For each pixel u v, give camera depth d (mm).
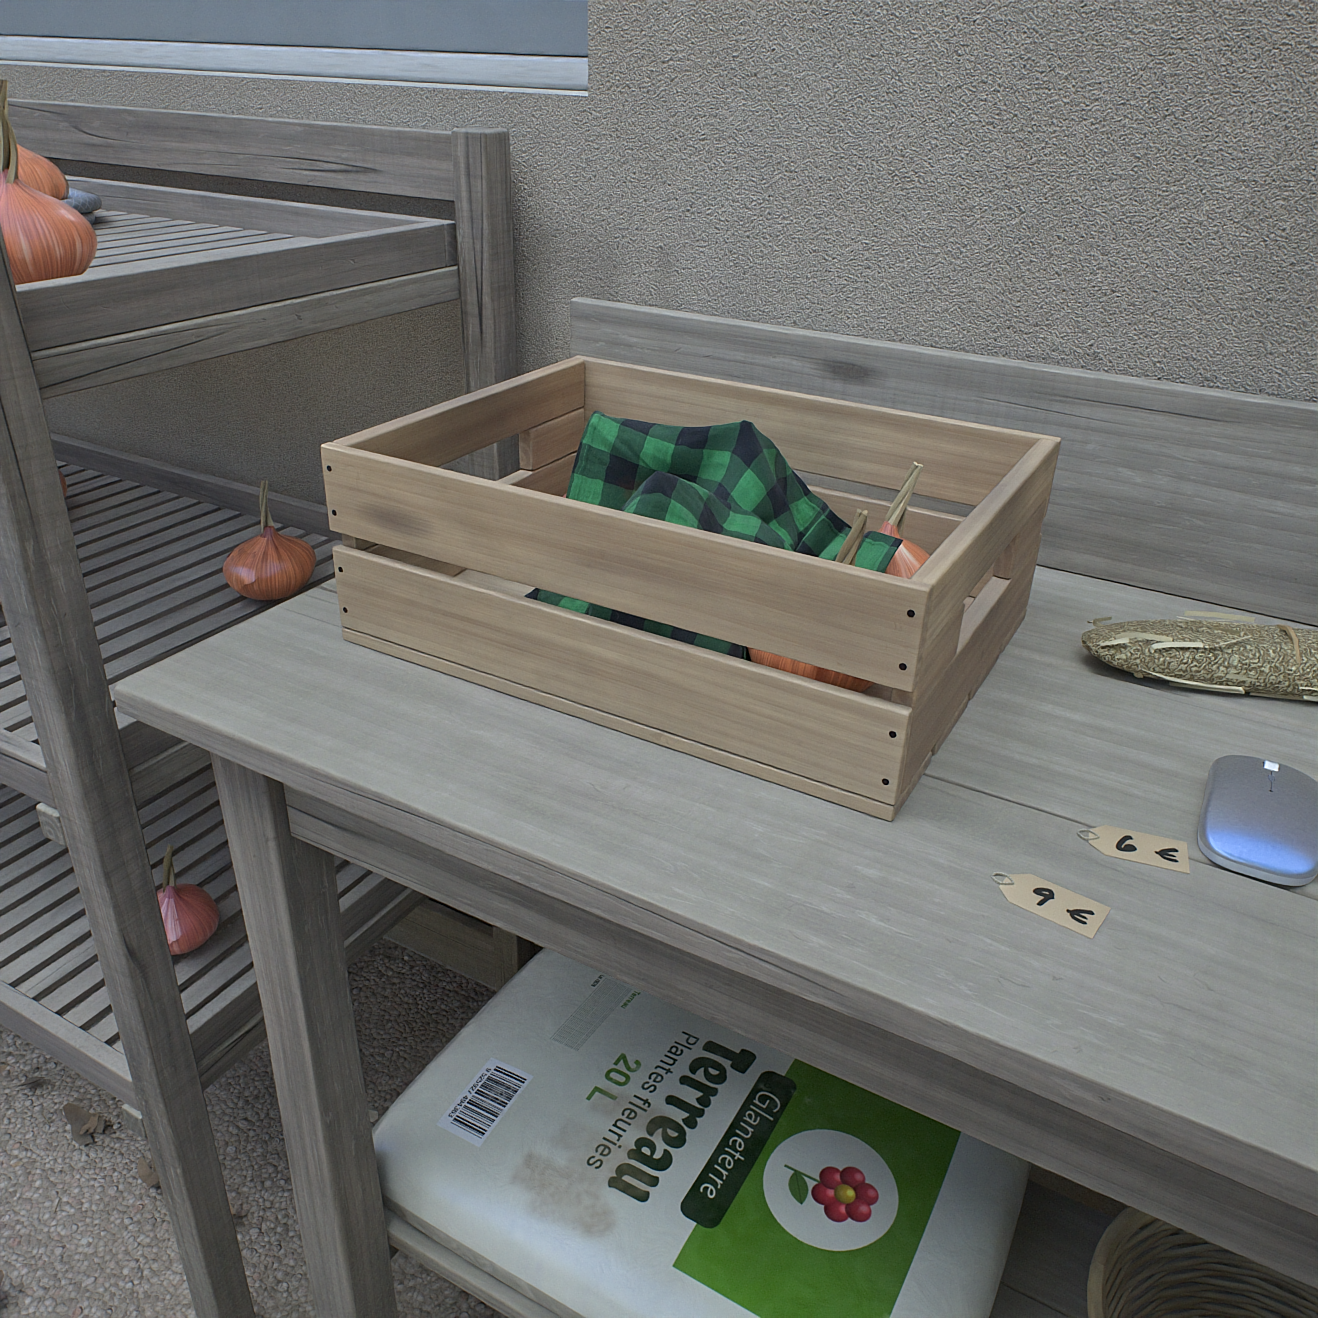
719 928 537
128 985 898
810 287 969
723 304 1015
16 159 822
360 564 742
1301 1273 506
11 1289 1209
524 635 694
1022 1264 1031
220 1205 1062
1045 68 817
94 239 861
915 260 917
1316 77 743
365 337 1241
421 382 1227
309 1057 862
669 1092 1070
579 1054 1105
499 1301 988
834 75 890
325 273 940
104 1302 1200
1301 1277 507
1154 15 772
